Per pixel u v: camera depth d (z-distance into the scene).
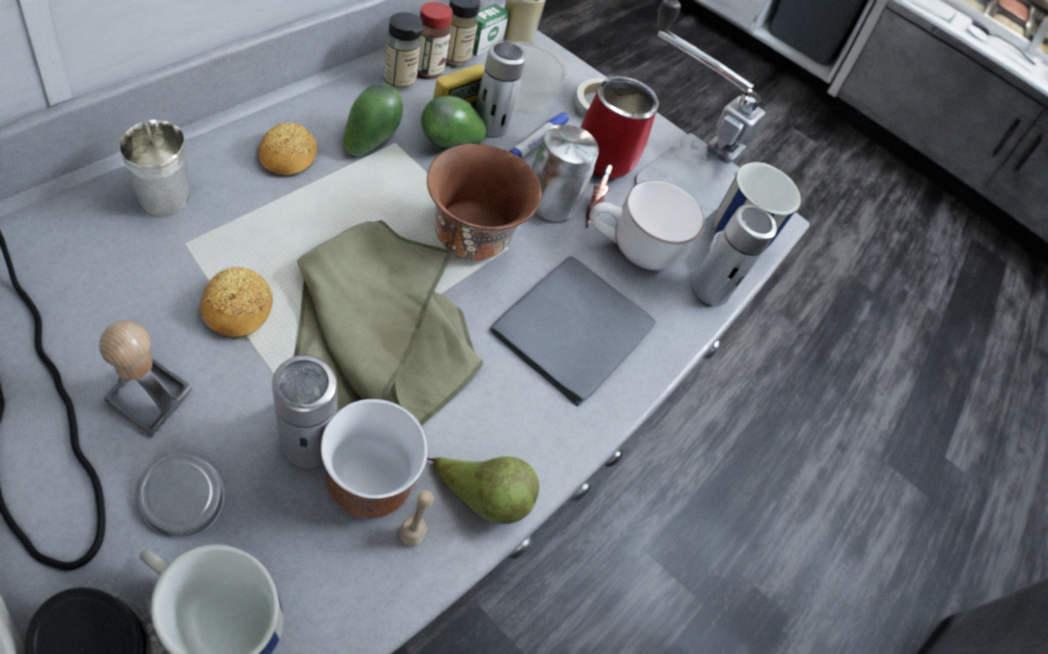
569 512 1.302
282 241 0.711
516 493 0.474
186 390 0.549
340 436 0.493
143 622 0.396
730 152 0.902
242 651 0.387
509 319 0.659
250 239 0.706
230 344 0.604
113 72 0.722
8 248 0.642
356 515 0.474
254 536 0.466
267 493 0.497
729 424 1.496
